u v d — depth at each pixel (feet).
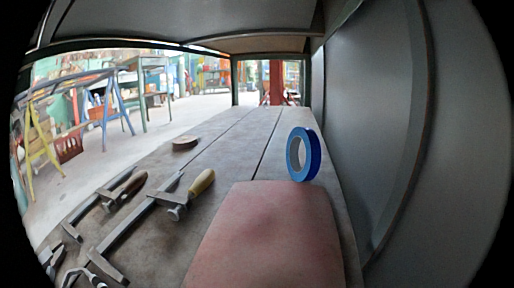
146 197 1.069
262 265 0.596
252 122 3.014
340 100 2.065
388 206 0.711
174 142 1.929
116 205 0.889
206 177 1.221
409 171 0.570
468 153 0.234
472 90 0.192
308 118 3.259
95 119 3.841
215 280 0.524
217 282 0.515
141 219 0.852
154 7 0.842
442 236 0.277
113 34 1.002
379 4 0.678
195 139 2.023
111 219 0.775
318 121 4.202
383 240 0.680
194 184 1.131
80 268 0.286
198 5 1.026
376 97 1.024
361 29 1.098
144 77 6.939
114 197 0.889
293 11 1.281
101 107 3.987
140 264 0.549
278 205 0.959
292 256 0.632
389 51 0.745
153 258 0.609
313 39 3.142
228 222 0.855
